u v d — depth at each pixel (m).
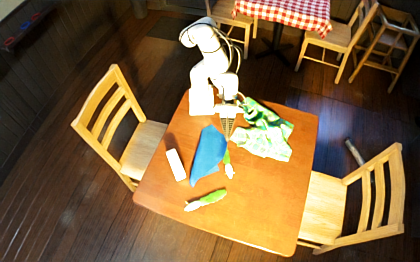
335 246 1.226
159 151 1.213
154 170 1.161
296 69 2.464
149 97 2.358
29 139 2.129
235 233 1.002
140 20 3.049
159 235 1.703
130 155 1.534
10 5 1.547
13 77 1.785
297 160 1.165
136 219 1.765
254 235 0.994
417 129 2.083
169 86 2.421
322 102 2.274
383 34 2.032
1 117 1.768
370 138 2.053
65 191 1.880
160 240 1.684
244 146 1.211
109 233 1.709
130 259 1.612
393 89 2.353
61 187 1.898
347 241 1.094
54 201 1.834
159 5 3.086
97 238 1.687
